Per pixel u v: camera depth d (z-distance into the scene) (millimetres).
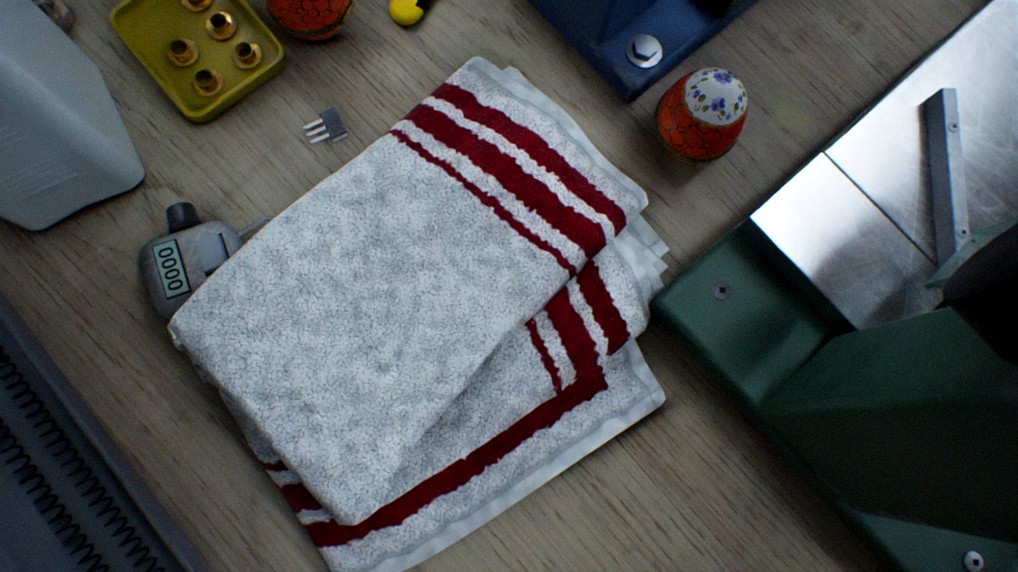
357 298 337
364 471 308
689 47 392
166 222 375
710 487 358
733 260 354
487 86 381
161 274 336
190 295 338
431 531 339
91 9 401
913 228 341
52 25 342
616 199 364
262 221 360
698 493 357
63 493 339
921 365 232
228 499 345
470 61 391
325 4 362
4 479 339
